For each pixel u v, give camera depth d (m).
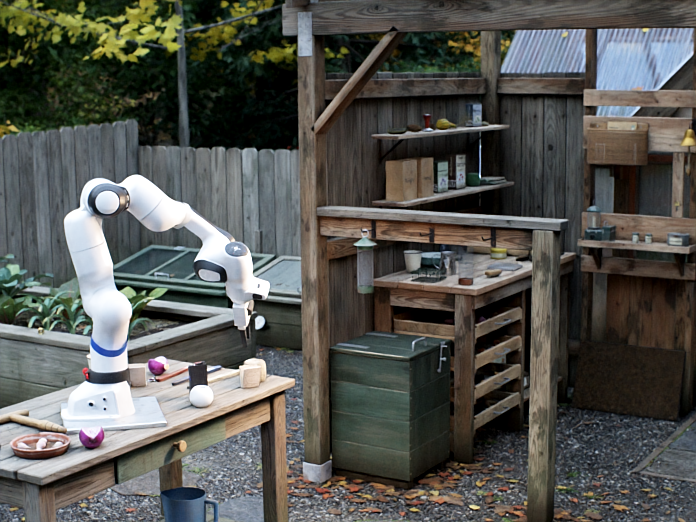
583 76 6.500
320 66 5.165
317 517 5.031
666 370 6.401
